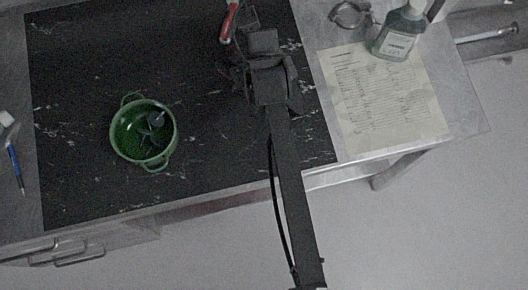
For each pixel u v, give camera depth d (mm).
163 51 1084
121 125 995
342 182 1704
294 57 1075
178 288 1771
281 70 757
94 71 1070
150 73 1066
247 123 1026
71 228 960
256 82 744
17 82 1064
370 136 1014
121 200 976
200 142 1013
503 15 1791
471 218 1840
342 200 1869
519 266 1782
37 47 1091
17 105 1047
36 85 1060
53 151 1011
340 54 1076
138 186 984
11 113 1041
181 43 1090
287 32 1095
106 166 999
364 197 1872
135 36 1097
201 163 998
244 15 882
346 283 1770
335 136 1015
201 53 1081
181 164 998
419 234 1824
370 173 1699
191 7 1120
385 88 1049
